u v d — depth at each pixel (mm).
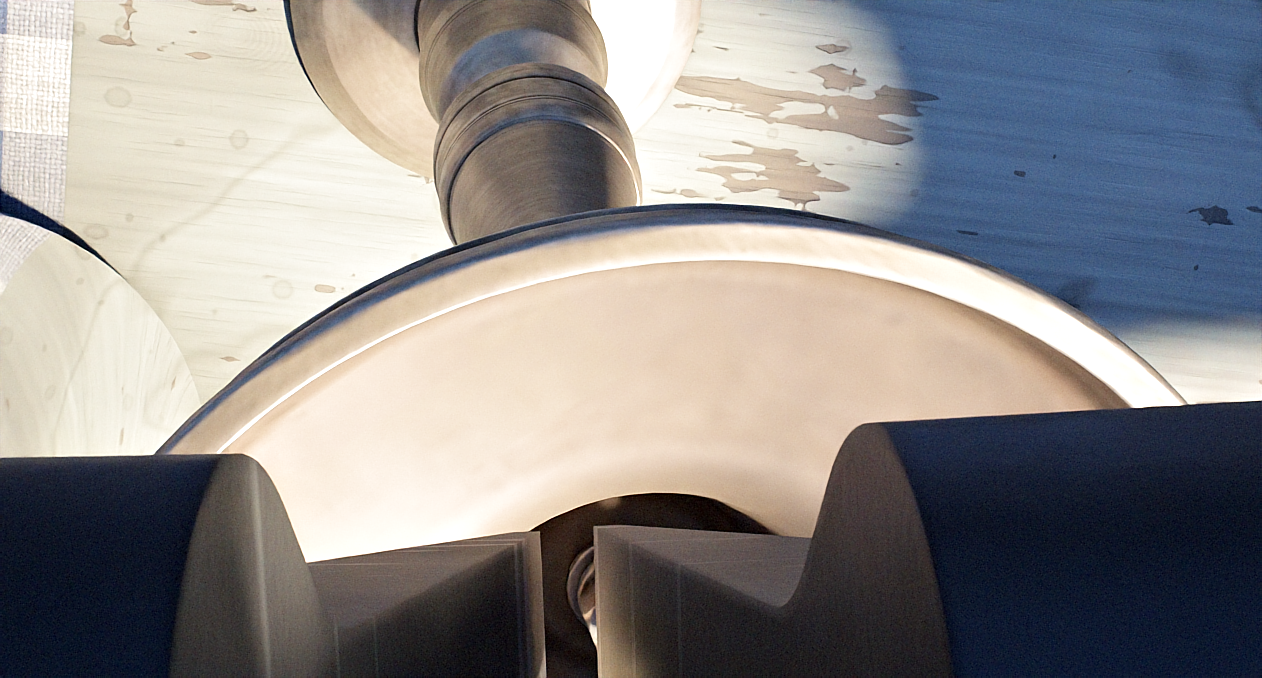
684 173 370
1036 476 57
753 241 154
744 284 165
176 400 352
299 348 153
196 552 56
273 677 64
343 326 153
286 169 362
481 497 175
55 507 57
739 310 166
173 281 368
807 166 372
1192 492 57
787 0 359
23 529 56
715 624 88
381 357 163
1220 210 385
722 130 367
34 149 355
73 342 330
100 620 54
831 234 154
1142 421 59
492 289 153
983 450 58
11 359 314
